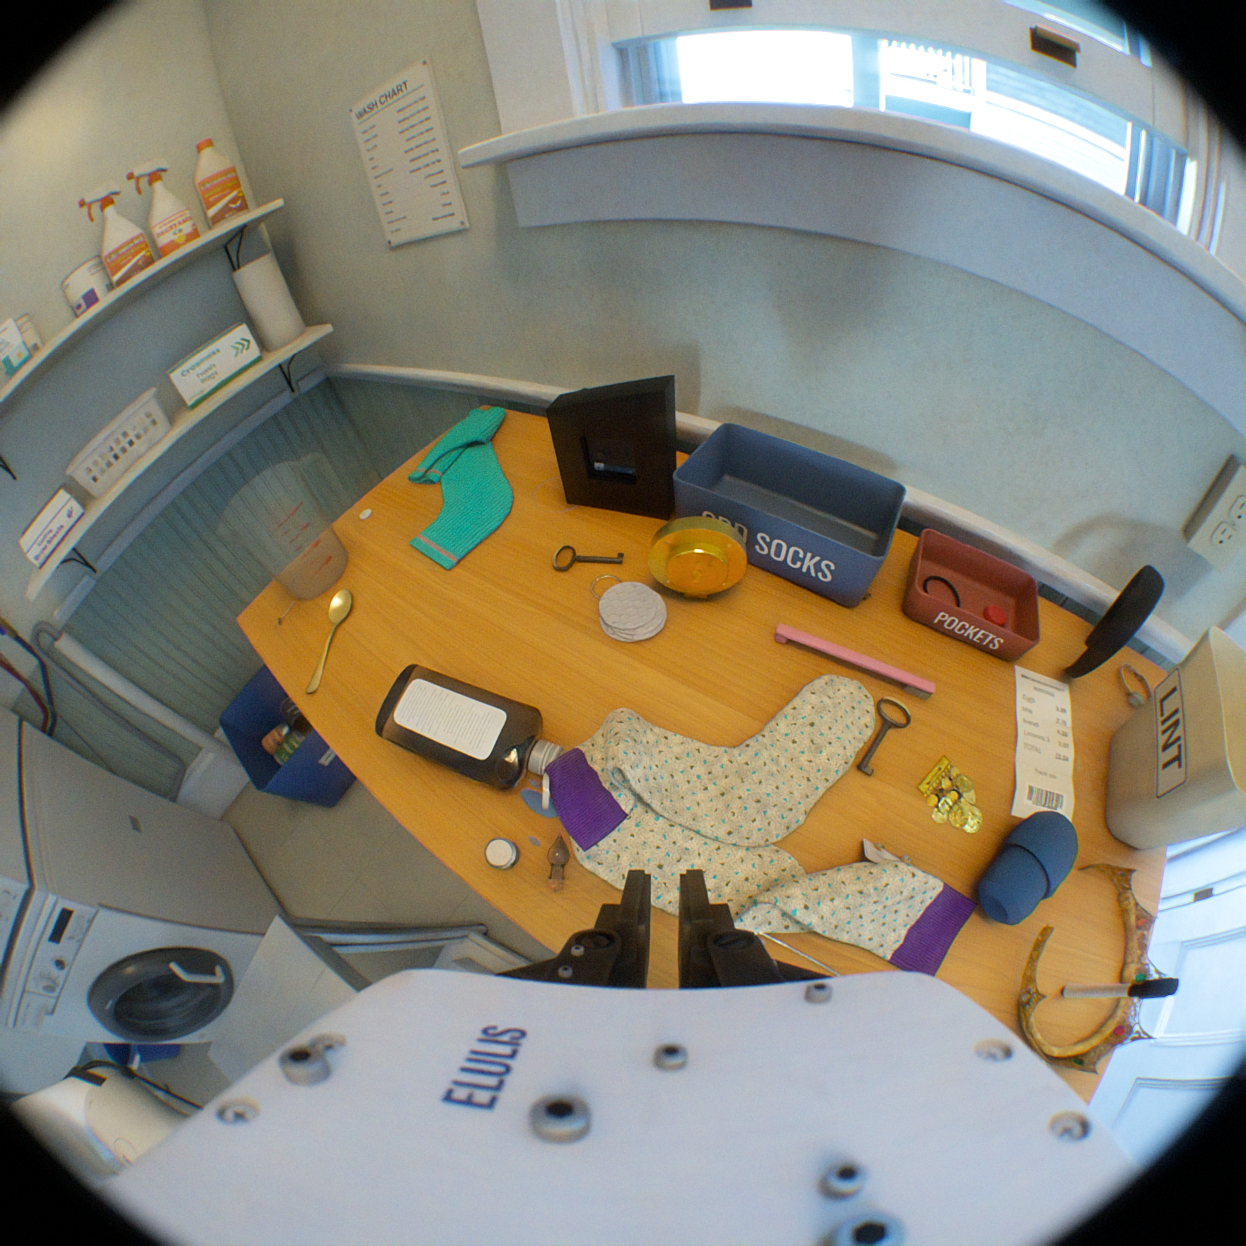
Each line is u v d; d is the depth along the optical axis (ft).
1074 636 1.139
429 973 0.188
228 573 3.406
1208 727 0.418
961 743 1.033
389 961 3.031
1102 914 0.587
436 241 1.774
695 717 1.215
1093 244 0.457
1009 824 0.859
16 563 1.487
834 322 1.217
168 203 1.275
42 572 1.426
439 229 1.689
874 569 1.176
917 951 0.720
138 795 2.580
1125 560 0.972
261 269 2.103
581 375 2.046
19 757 1.333
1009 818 0.869
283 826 3.857
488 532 1.743
